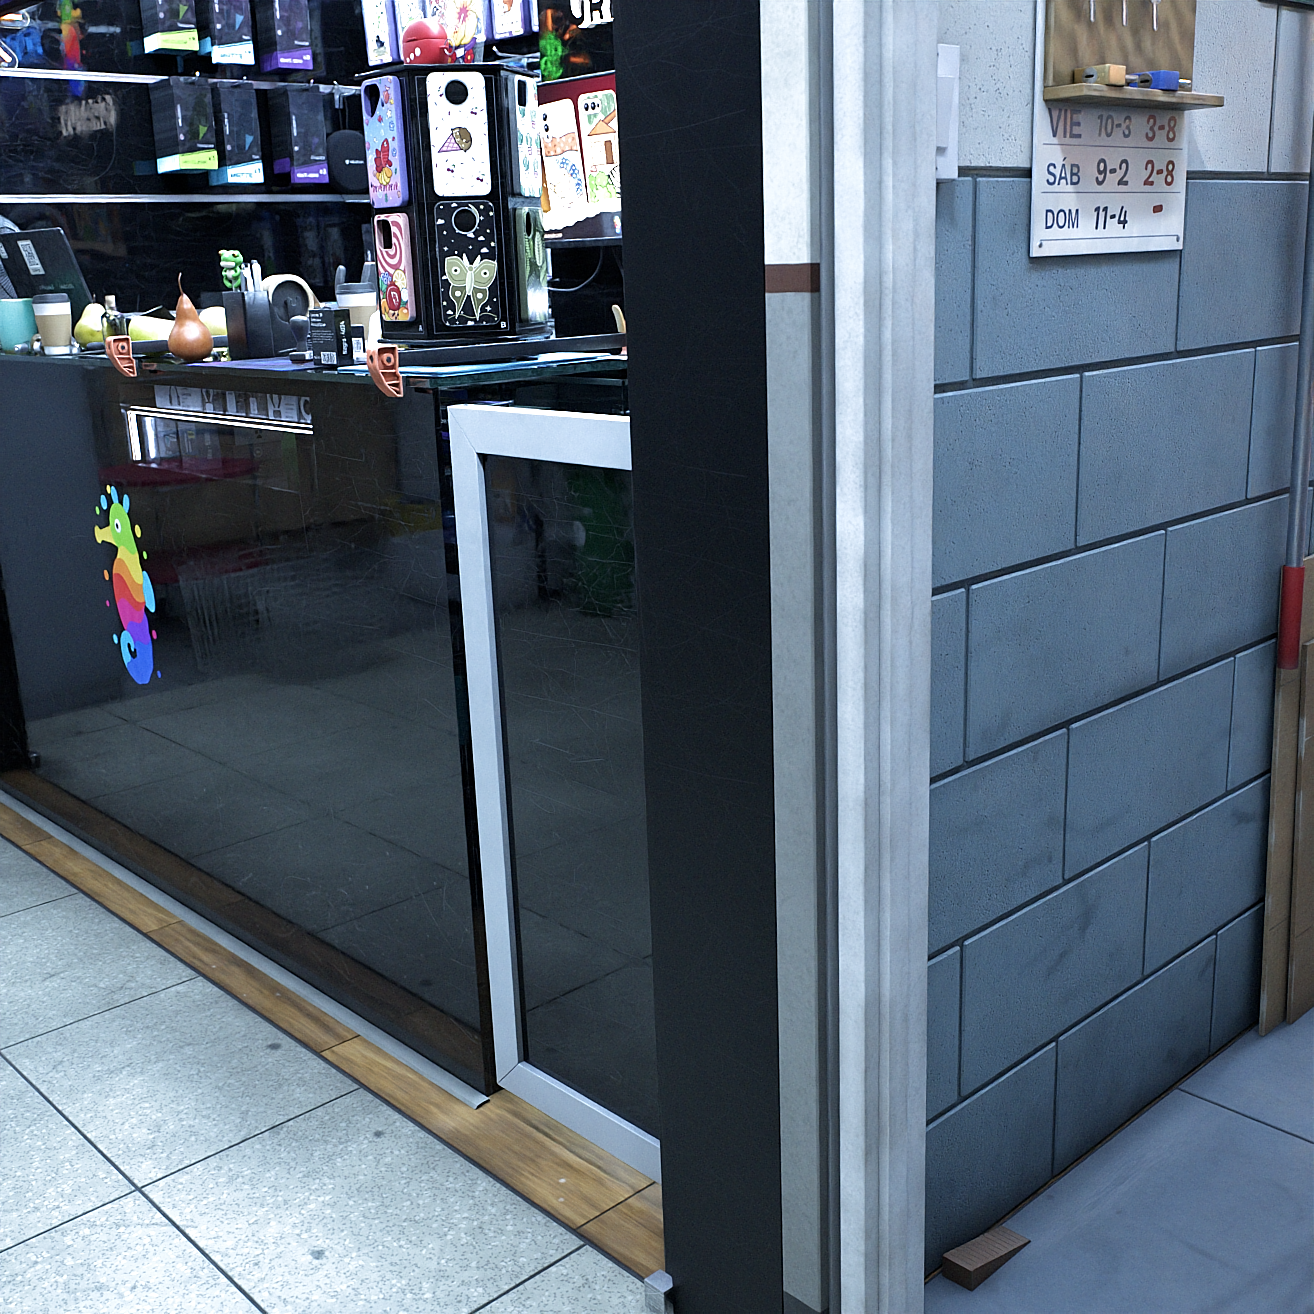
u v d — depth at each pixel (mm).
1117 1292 1653
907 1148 1412
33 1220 1853
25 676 3135
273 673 2297
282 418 2173
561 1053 1911
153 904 2770
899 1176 1389
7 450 2942
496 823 1895
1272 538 1974
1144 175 1602
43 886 2871
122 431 2524
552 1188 1877
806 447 1241
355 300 2404
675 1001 1526
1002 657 1580
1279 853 2113
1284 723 2063
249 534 2261
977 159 1408
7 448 2939
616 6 1316
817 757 1312
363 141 4101
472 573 1820
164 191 3804
